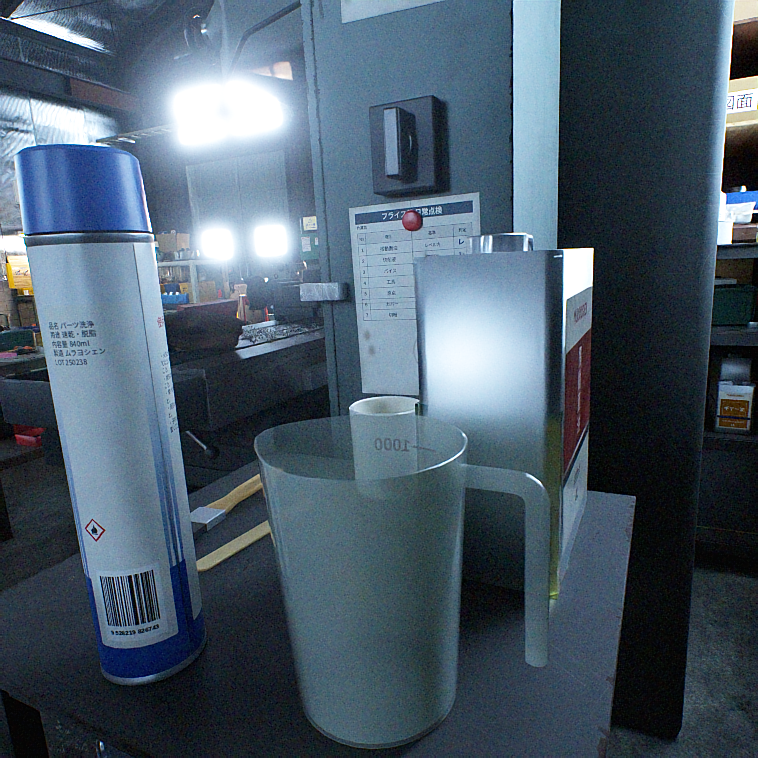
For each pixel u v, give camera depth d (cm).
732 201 226.2
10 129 1130.0
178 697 34.0
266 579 46.3
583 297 46.0
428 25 79.3
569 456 43.0
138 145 1359.8
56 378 31.4
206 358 110.2
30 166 28.9
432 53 79.9
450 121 80.8
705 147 108.1
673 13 105.9
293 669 35.8
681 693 134.0
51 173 28.8
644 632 133.5
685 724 141.7
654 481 125.3
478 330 39.6
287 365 120.1
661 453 123.4
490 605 41.3
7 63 1069.9
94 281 30.0
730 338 188.1
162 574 34.5
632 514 54.3
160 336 33.5
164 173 1387.6
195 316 117.0
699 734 138.6
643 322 119.4
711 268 112.9
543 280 36.9
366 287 92.3
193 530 53.9
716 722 141.8
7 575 230.5
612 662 35.0
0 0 1069.8
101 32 1250.0
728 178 295.5
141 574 33.7
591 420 128.5
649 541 128.5
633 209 115.8
